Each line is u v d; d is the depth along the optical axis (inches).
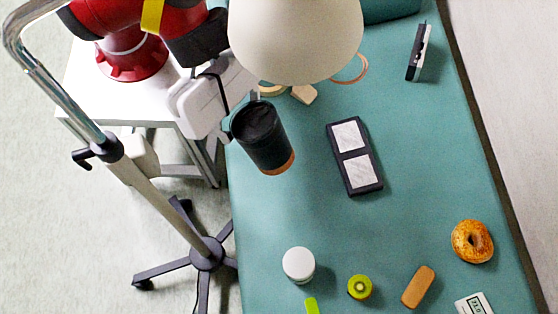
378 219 48.11
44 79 27.49
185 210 73.82
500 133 50.28
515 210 49.89
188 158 78.22
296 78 28.22
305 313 45.33
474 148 50.27
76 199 76.71
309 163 50.59
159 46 59.10
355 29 28.16
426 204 48.42
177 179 77.03
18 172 78.85
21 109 82.94
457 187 48.89
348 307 45.33
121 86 57.82
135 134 40.46
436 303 45.10
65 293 71.64
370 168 48.65
